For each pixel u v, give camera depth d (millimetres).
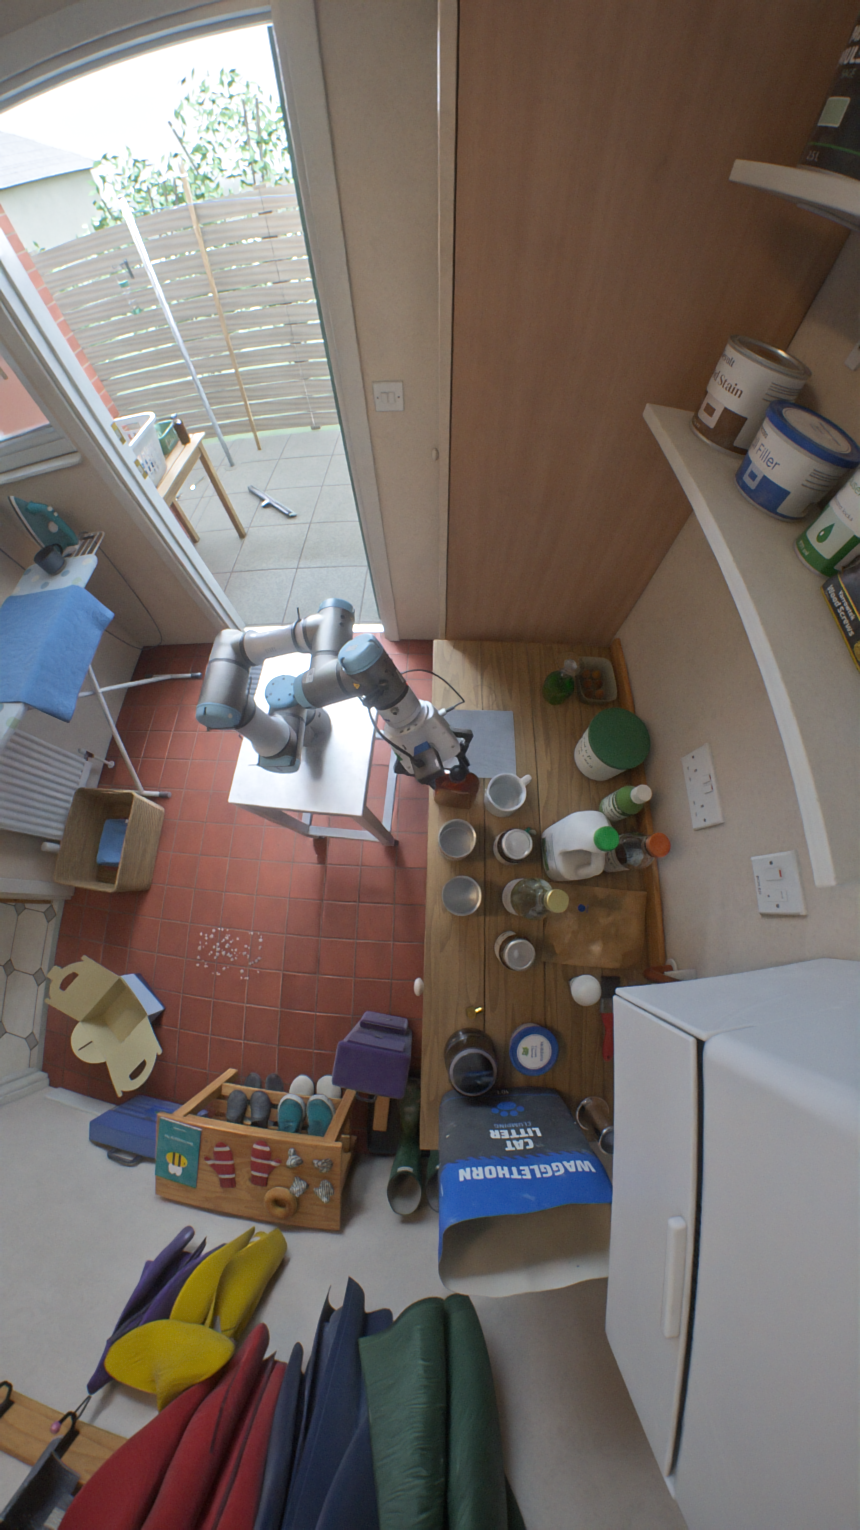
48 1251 529
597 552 774
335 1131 1001
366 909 1588
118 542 1361
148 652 2064
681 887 701
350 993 1462
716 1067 199
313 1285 635
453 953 771
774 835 478
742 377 325
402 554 1522
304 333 2183
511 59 157
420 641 2073
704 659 653
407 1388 330
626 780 908
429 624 1956
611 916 788
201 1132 904
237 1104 1147
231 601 2191
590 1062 685
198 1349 359
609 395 476
